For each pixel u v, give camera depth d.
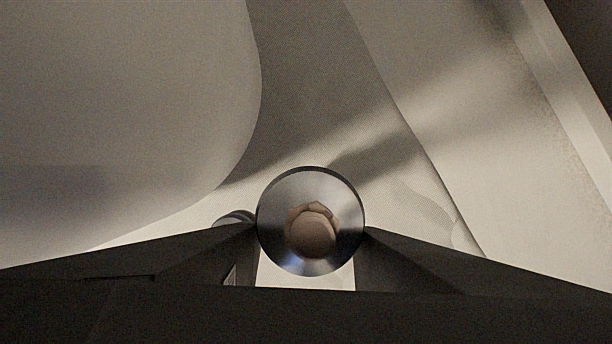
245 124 0.233
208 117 0.144
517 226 0.329
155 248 0.062
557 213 0.328
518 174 0.328
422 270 0.053
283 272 0.331
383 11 0.328
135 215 0.145
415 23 0.328
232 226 0.109
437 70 0.328
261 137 0.330
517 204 0.328
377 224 0.329
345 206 0.101
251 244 0.113
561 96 0.309
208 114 0.142
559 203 0.328
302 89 0.329
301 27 0.328
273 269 0.331
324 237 0.080
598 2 0.384
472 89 0.328
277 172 0.330
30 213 0.073
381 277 0.081
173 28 0.086
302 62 0.328
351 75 0.328
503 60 0.328
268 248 0.104
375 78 0.328
